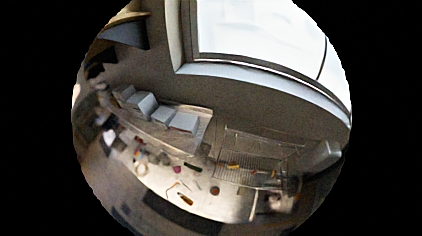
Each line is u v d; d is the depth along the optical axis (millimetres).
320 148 272
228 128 468
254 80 279
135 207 851
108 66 435
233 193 702
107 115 1491
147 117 370
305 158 378
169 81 384
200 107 418
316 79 216
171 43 263
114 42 228
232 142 567
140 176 741
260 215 535
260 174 810
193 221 903
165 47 265
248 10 168
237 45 287
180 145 314
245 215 521
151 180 743
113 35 103
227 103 373
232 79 292
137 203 936
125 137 1106
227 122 447
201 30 276
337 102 179
